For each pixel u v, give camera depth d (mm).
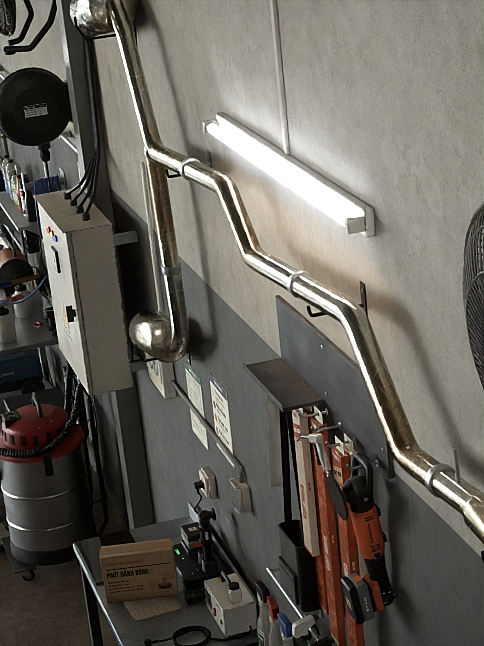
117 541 6299
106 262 6496
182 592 5902
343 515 4095
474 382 3427
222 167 5048
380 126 3659
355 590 4167
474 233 2180
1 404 9412
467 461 3556
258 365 4739
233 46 4664
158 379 6411
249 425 5372
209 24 4863
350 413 4245
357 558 4328
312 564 4756
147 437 7197
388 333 3883
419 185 3504
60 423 7671
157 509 7313
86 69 6683
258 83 4500
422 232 3542
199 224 5483
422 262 3577
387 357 3924
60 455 7616
